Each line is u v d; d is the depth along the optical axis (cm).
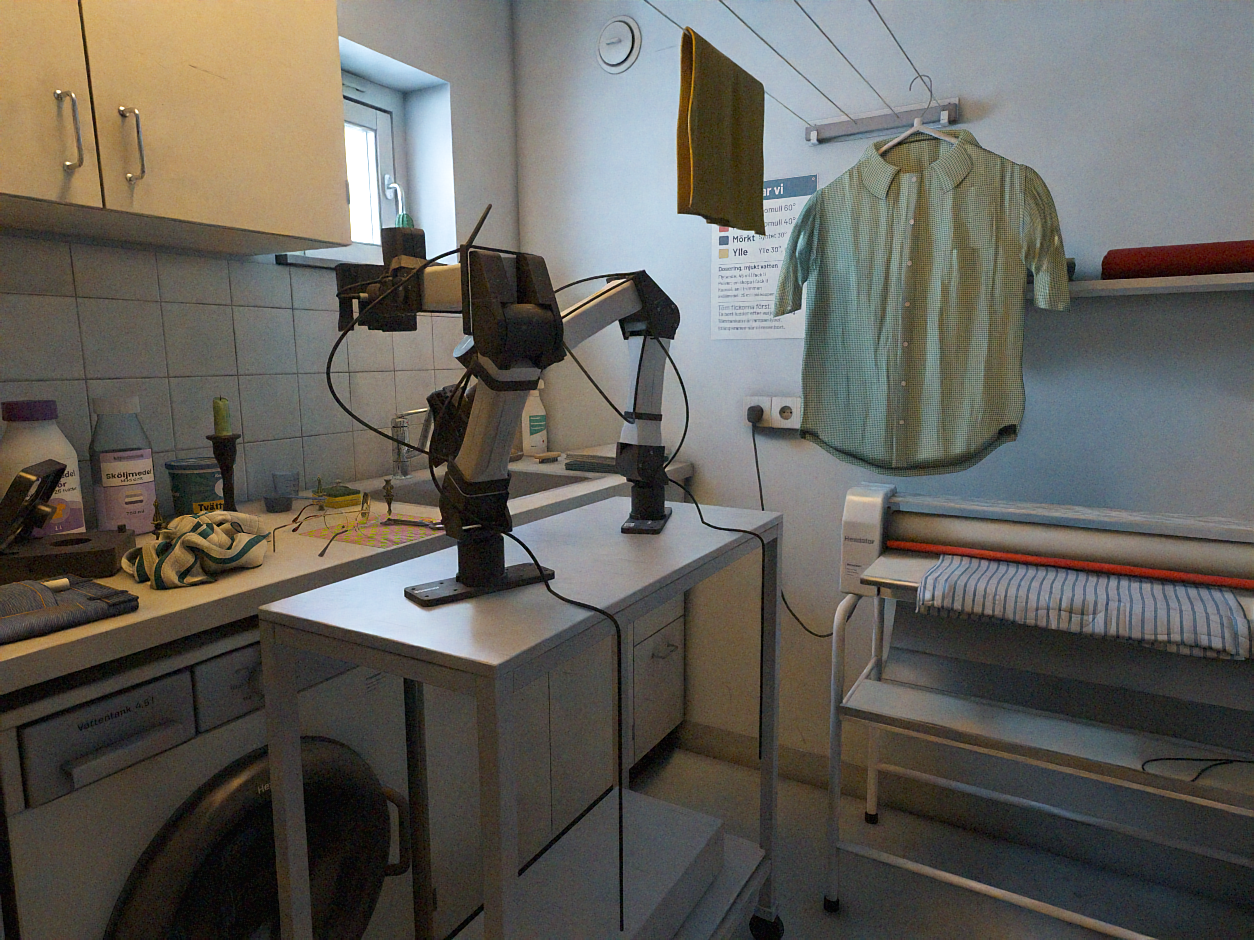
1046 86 177.4
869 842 202.3
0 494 126.6
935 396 168.5
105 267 149.4
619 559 121.0
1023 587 147.2
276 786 102.8
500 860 83.9
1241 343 166.3
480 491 102.5
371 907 134.5
